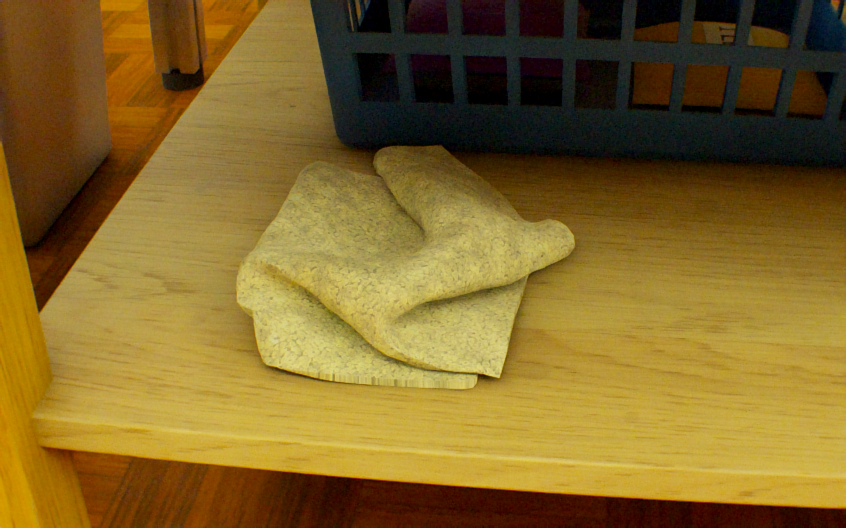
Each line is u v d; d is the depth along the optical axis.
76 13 0.974
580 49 0.599
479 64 0.675
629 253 0.558
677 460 0.430
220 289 0.533
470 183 0.586
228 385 0.471
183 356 0.488
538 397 0.464
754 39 0.706
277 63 0.770
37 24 0.898
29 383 0.451
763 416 0.451
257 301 0.488
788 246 0.563
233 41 1.364
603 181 0.622
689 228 0.579
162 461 0.727
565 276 0.541
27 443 0.451
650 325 0.506
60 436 0.457
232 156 0.650
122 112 1.192
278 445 0.444
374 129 0.641
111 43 1.369
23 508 0.459
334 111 0.641
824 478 0.422
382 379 0.468
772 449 0.434
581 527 0.676
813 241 0.568
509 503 0.695
